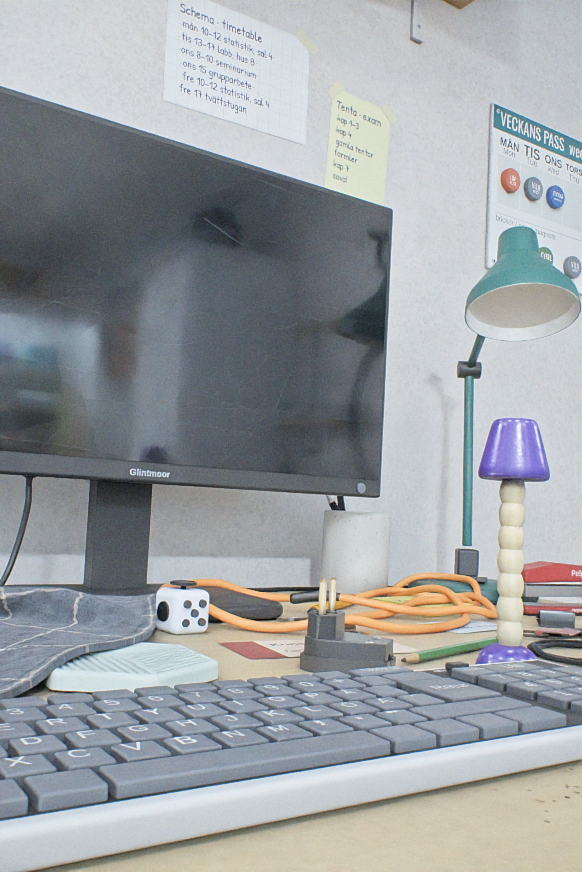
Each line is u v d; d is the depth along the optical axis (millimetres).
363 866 229
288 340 811
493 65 1291
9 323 664
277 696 346
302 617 716
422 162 1198
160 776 239
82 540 895
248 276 789
